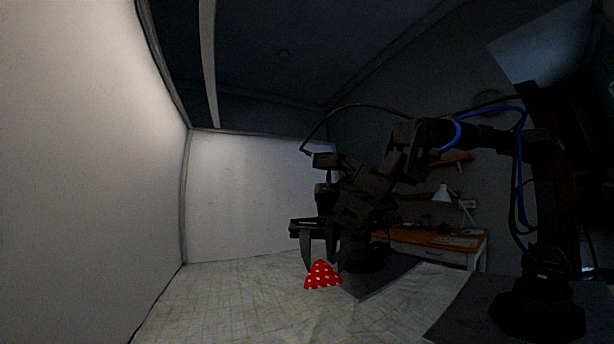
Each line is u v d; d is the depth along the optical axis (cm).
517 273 55.4
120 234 22.9
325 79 218.2
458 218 102.6
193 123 186.5
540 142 14.0
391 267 52.6
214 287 43.3
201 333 21.7
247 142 89.4
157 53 27.4
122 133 24.7
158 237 40.8
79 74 10.1
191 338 19.5
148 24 18.9
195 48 135.0
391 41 144.9
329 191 26.7
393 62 157.8
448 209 110.9
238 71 186.4
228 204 77.4
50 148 8.3
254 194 85.1
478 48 77.7
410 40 131.6
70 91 9.6
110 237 19.9
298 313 32.6
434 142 14.3
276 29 130.1
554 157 61.4
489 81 77.9
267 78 207.8
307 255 23.4
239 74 192.4
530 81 70.2
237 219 77.7
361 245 14.1
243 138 88.9
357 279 47.2
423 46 121.1
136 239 28.7
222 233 72.4
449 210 110.1
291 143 103.5
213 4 20.5
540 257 14.0
